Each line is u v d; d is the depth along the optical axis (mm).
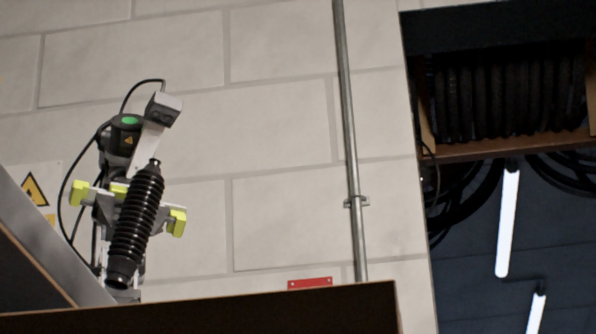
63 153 2210
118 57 2314
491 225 6025
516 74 2569
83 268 719
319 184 2081
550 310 7405
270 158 2128
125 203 1302
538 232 6153
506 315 7440
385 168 2076
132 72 2288
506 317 7493
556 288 7021
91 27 2371
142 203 1292
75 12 2400
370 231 2014
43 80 2315
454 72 2559
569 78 2568
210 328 463
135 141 1400
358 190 2031
